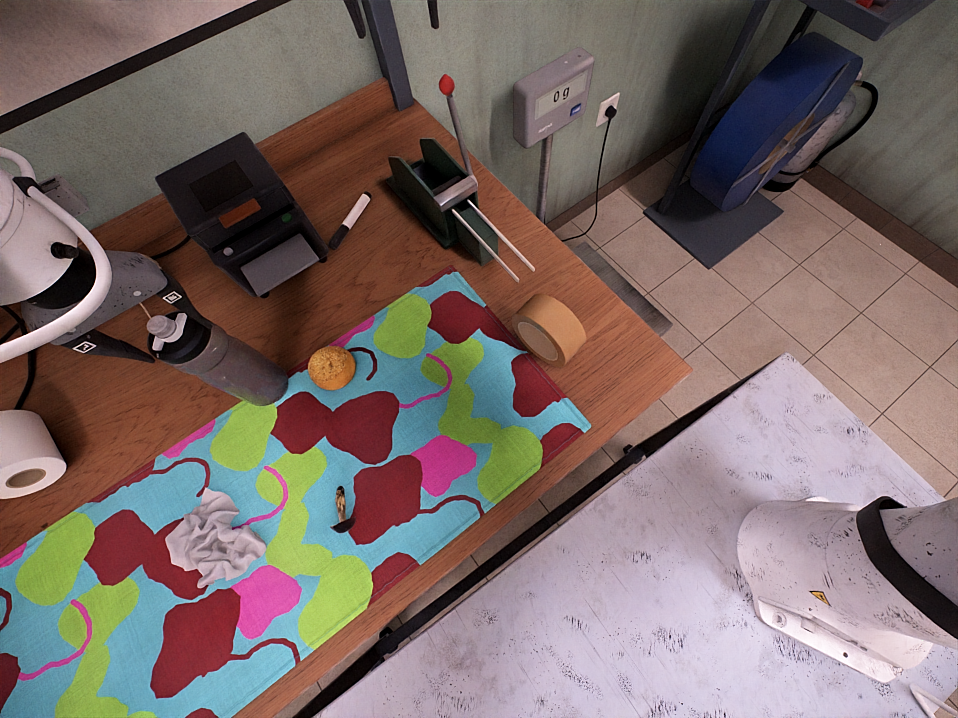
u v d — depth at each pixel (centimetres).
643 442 124.8
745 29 115.8
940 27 130.5
